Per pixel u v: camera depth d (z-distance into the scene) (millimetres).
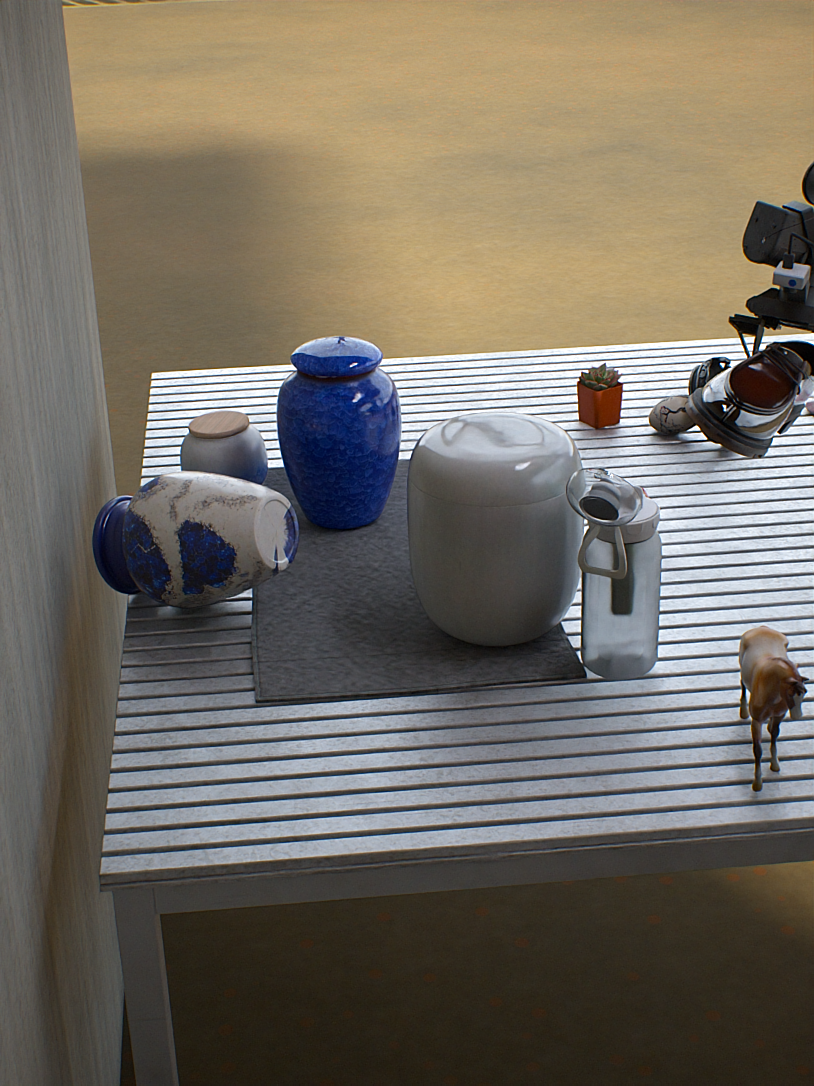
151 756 1901
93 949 2279
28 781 1777
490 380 2915
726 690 2002
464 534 1981
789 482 2506
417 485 2011
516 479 1957
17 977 1601
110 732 2785
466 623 2041
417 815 1786
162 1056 1824
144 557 2118
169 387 2930
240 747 1912
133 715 1986
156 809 1819
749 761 1864
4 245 1914
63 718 2136
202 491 2113
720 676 2020
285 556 2133
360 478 2330
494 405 2812
